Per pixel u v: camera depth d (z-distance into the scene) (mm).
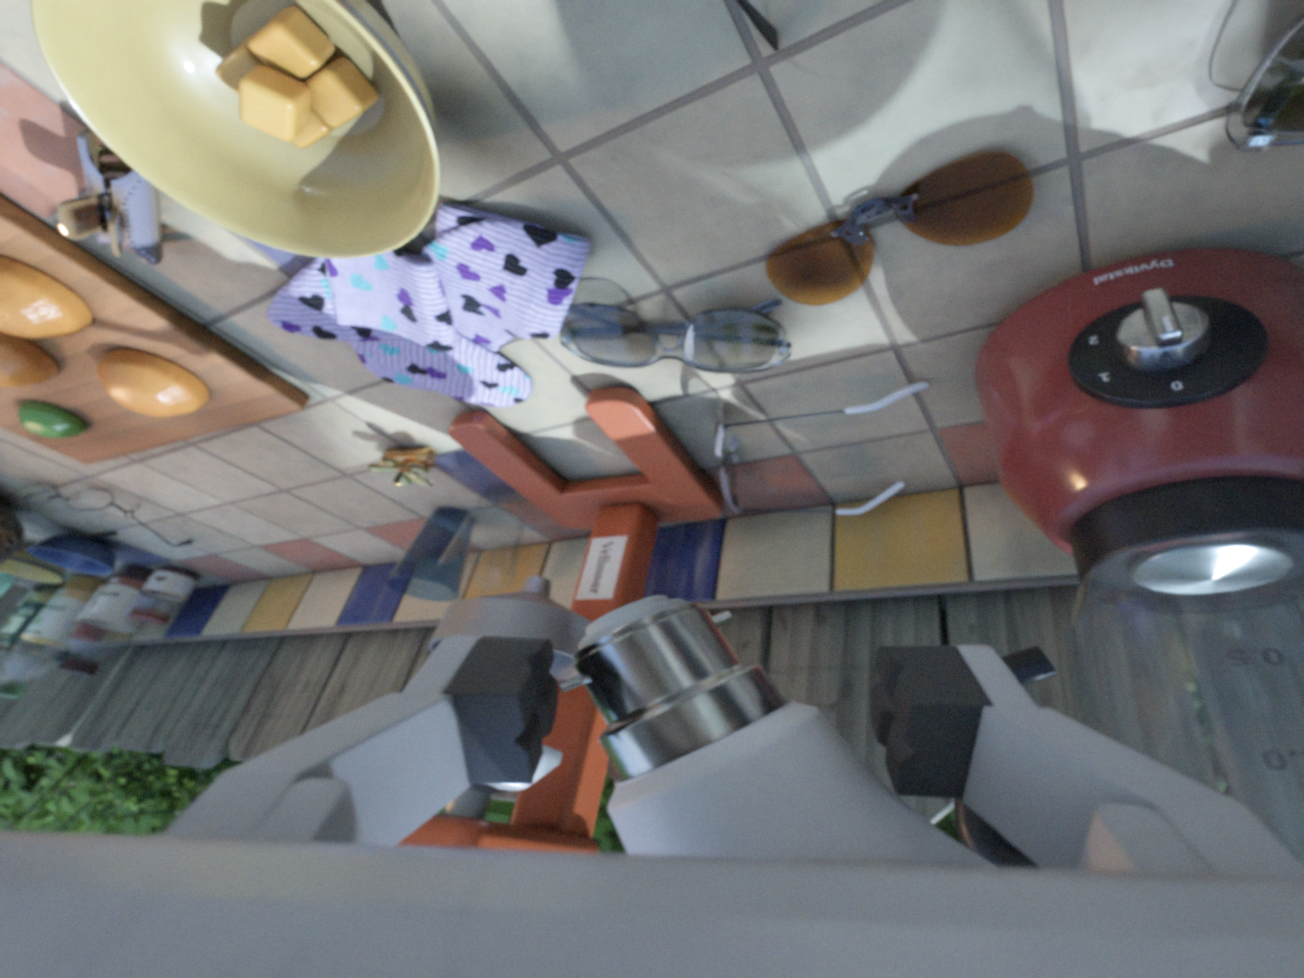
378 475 683
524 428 572
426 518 766
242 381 531
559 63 300
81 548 931
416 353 485
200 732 928
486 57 302
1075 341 327
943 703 82
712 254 385
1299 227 326
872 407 441
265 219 342
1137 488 304
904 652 93
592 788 489
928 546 548
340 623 872
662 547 686
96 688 1153
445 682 87
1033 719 78
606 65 299
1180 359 290
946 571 527
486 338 468
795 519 628
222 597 1071
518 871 50
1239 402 284
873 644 555
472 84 314
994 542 523
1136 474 300
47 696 1225
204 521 858
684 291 413
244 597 1035
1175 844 59
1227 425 284
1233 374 282
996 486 551
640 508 617
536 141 336
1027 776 77
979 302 392
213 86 317
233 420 587
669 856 52
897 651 93
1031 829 78
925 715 82
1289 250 338
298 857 52
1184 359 290
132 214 378
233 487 753
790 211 354
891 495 596
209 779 4491
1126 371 306
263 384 533
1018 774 78
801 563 596
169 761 921
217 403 565
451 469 652
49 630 1088
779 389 485
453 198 372
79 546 931
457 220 374
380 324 449
